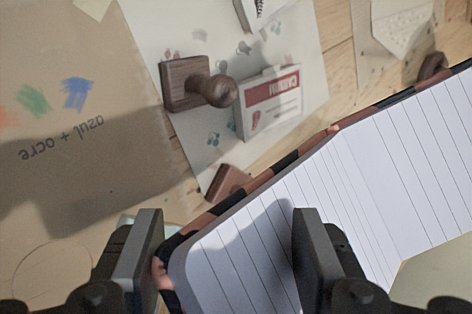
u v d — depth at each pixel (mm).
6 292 297
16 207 286
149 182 354
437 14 616
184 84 331
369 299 86
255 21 366
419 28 588
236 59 381
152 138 344
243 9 355
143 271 100
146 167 348
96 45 293
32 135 280
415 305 738
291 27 418
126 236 119
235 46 376
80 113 298
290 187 142
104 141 316
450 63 695
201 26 347
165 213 374
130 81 317
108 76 305
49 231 306
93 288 88
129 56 312
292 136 467
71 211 314
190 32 341
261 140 433
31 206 293
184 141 367
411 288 770
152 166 352
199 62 335
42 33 268
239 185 403
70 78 287
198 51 351
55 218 307
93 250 335
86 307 85
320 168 158
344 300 87
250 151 426
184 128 363
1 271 291
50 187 298
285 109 424
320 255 104
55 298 324
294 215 129
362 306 85
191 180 386
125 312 85
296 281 125
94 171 317
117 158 328
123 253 104
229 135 401
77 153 305
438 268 795
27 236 296
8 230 287
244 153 421
